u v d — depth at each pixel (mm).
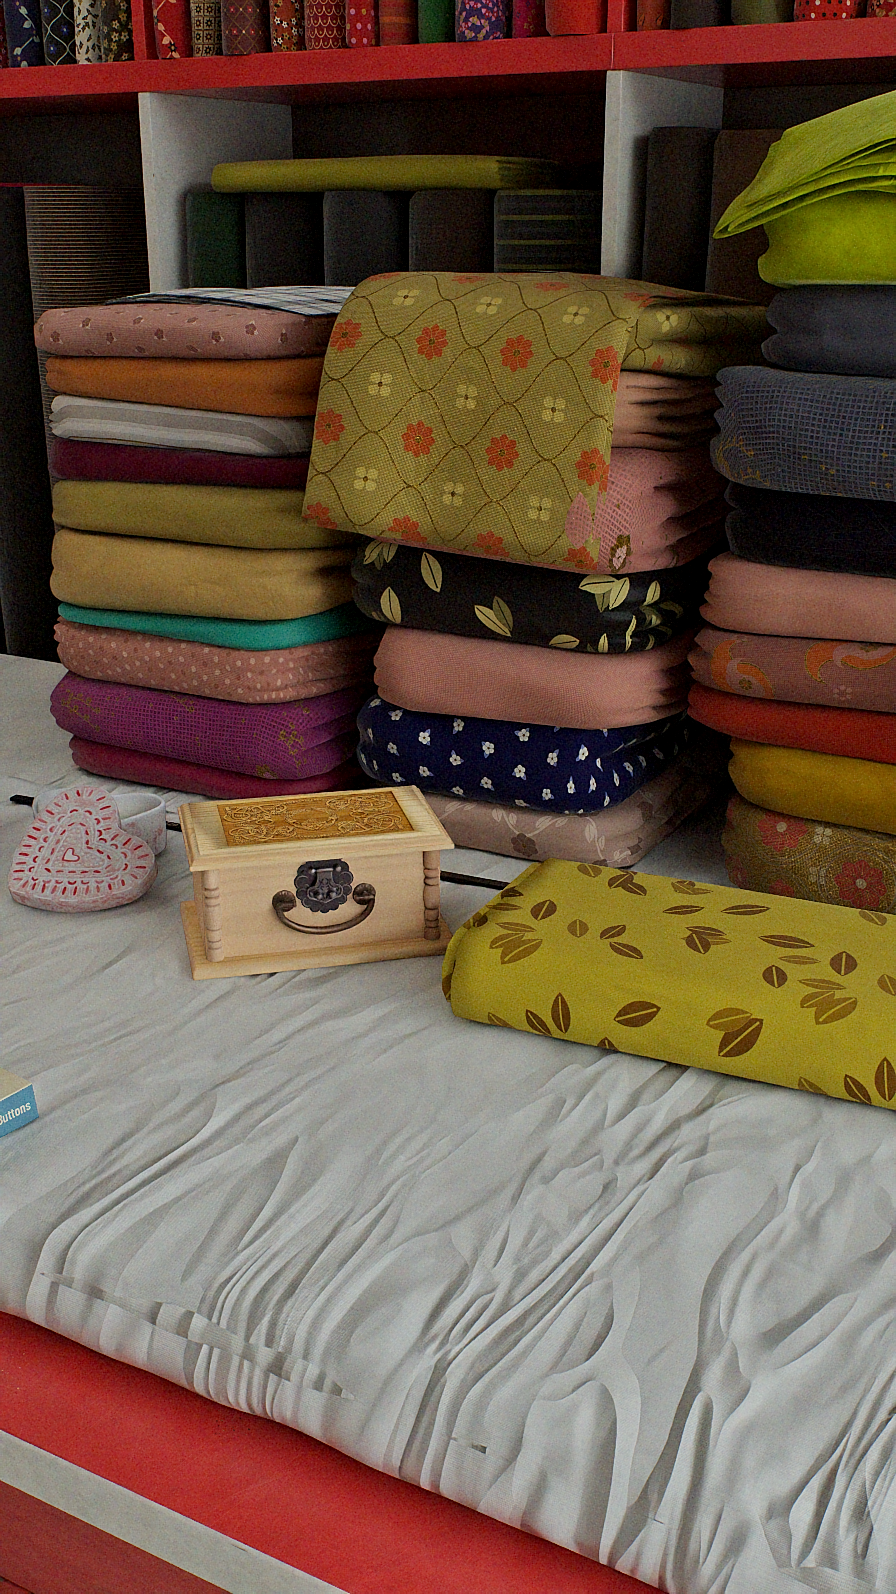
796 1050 1129
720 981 1166
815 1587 767
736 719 1405
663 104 1768
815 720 1376
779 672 1367
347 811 1401
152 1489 890
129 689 1746
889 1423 840
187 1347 940
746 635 1406
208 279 2016
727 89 1911
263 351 1557
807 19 1565
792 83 1847
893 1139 1097
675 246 1715
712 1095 1153
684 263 1723
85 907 1448
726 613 1401
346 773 1720
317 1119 1128
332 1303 933
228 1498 883
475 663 1503
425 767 1581
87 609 1746
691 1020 1158
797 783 1395
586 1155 1082
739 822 1458
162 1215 1013
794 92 1875
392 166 1849
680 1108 1137
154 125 1969
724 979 1168
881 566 1328
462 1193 1036
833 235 1247
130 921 1435
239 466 1594
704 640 1424
